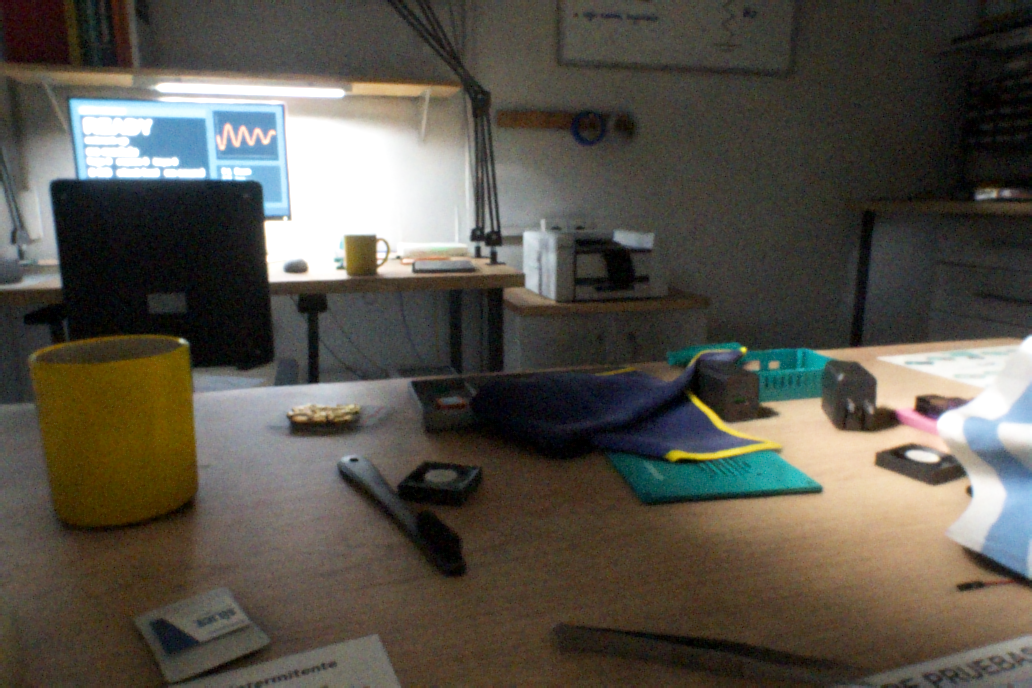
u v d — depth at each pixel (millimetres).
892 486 442
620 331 2099
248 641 284
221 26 2100
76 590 327
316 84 1994
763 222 2692
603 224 2528
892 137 2764
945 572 342
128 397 374
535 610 311
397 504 404
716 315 2718
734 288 2715
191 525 391
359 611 311
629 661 277
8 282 1511
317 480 453
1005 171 2703
